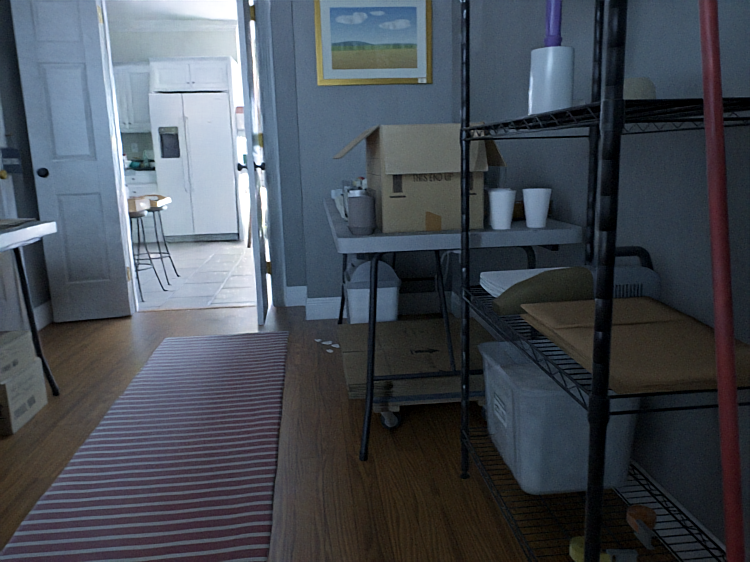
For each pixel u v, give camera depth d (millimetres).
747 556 1227
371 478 1856
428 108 3546
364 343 2485
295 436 2152
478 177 1814
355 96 3492
